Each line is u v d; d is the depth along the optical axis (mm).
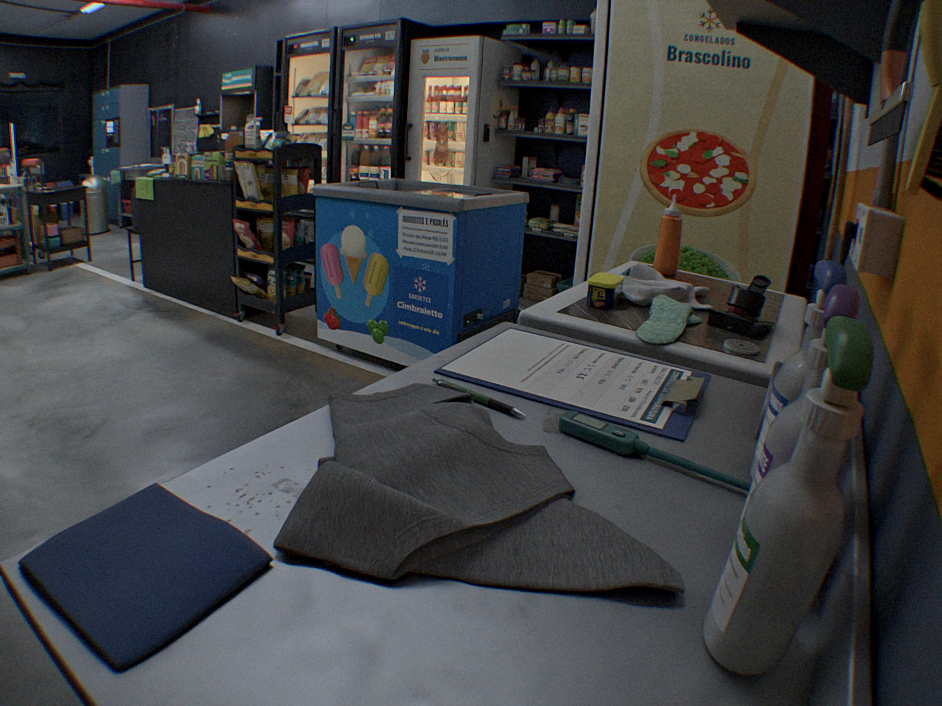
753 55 1633
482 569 419
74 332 3168
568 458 589
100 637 307
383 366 2978
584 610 390
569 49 3972
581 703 312
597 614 386
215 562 387
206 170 3334
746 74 1667
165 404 2412
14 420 2112
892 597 270
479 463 516
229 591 373
